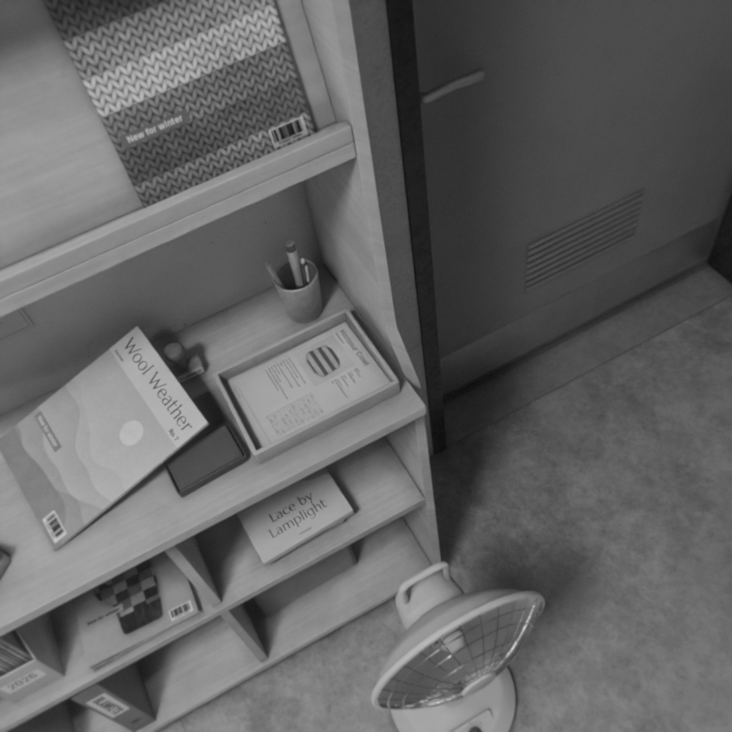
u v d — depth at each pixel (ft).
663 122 5.561
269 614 5.614
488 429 6.678
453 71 4.343
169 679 5.463
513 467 6.421
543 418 6.661
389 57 3.554
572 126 5.136
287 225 3.937
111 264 2.627
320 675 5.638
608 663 5.390
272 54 2.589
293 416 3.615
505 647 4.315
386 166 4.021
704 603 5.535
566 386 6.822
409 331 5.163
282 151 2.655
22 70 2.346
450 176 4.931
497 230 5.549
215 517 3.405
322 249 4.099
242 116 2.649
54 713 5.144
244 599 4.510
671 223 6.599
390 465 4.862
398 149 3.976
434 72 4.286
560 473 6.323
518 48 4.445
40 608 3.267
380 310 3.542
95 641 4.395
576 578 5.783
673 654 5.362
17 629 4.028
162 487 3.524
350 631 5.800
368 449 4.958
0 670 4.061
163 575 4.578
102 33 2.360
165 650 5.594
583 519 6.054
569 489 6.225
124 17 2.363
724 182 6.530
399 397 3.626
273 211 3.829
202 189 2.595
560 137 5.157
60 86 2.408
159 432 3.477
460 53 4.277
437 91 4.124
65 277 2.577
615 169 5.690
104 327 3.850
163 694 5.405
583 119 5.137
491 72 4.478
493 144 4.907
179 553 3.863
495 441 6.596
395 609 5.849
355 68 2.528
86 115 2.479
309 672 5.663
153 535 3.381
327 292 4.107
